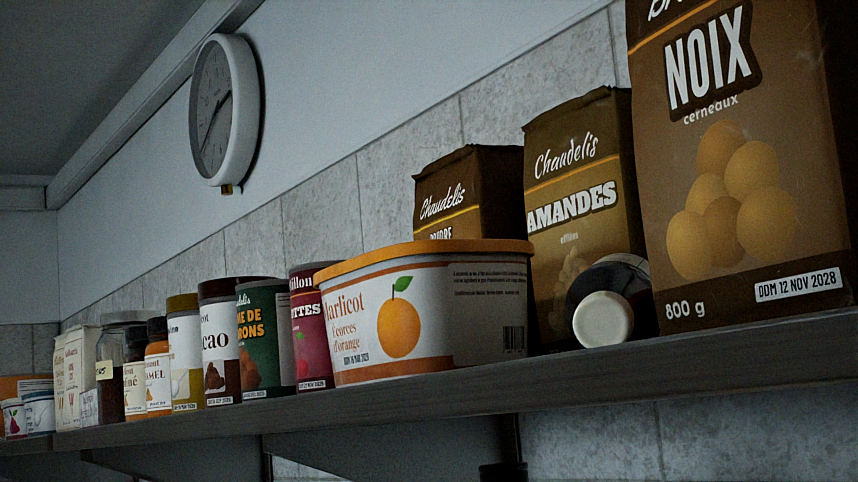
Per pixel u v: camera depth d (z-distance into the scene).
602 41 0.948
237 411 0.864
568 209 0.836
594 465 0.955
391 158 1.287
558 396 0.498
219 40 1.691
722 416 0.822
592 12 0.960
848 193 0.433
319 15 1.481
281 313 0.982
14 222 2.928
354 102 1.385
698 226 0.502
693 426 0.849
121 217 2.394
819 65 0.443
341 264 0.780
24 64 2.132
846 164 0.435
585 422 0.966
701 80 0.500
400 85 1.278
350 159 1.383
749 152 0.473
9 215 2.925
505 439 1.066
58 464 2.187
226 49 1.664
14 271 2.905
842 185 0.433
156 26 1.989
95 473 2.218
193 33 1.839
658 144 0.529
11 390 2.448
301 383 0.904
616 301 0.555
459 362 0.720
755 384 0.395
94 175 2.618
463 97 1.147
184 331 1.164
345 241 1.395
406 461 1.013
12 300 2.890
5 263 2.898
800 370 0.377
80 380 1.850
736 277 0.481
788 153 0.454
